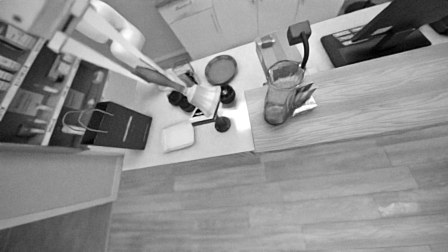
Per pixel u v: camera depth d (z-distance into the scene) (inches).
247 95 17.81
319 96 15.33
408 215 38.39
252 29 64.12
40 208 42.73
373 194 42.13
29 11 5.04
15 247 72.73
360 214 41.39
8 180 37.96
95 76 60.80
